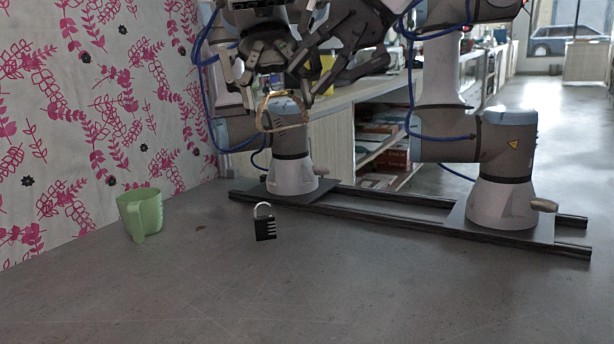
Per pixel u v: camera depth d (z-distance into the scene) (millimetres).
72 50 823
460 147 738
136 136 973
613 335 517
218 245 807
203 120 1155
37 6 760
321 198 1019
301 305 609
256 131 914
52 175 816
